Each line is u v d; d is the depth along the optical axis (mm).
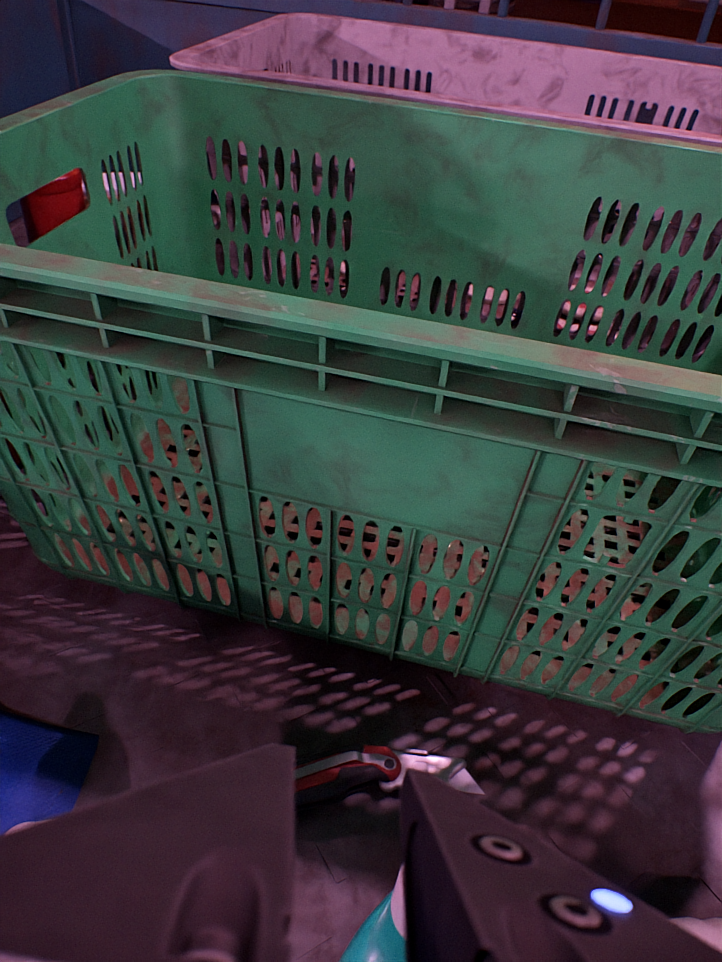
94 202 652
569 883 89
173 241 787
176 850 77
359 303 788
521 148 673
